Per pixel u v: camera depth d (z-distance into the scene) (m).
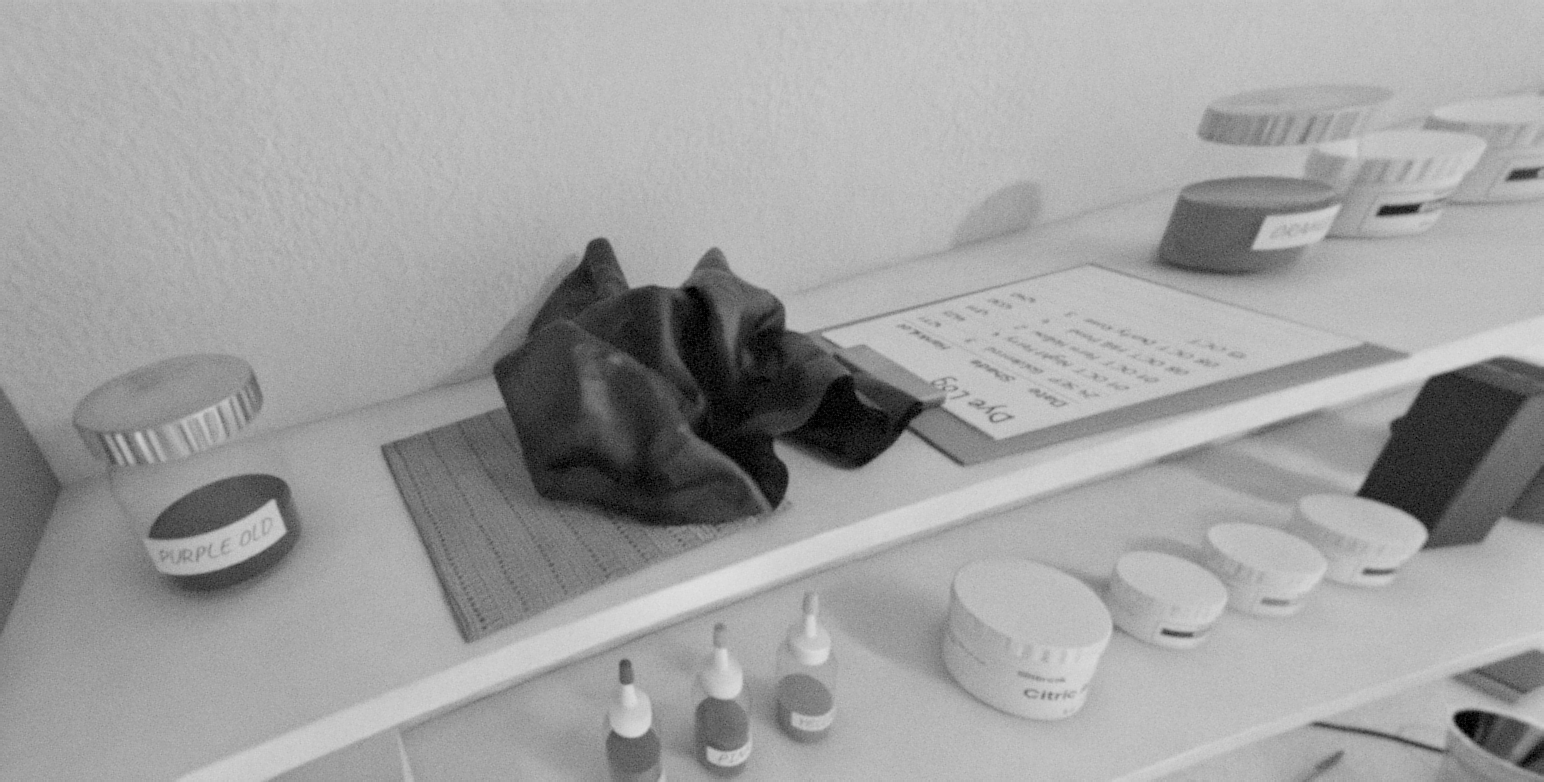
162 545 0.331
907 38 0.512
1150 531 0.765
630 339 0.388
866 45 0.503
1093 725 0.602
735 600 0.731
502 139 0.448
